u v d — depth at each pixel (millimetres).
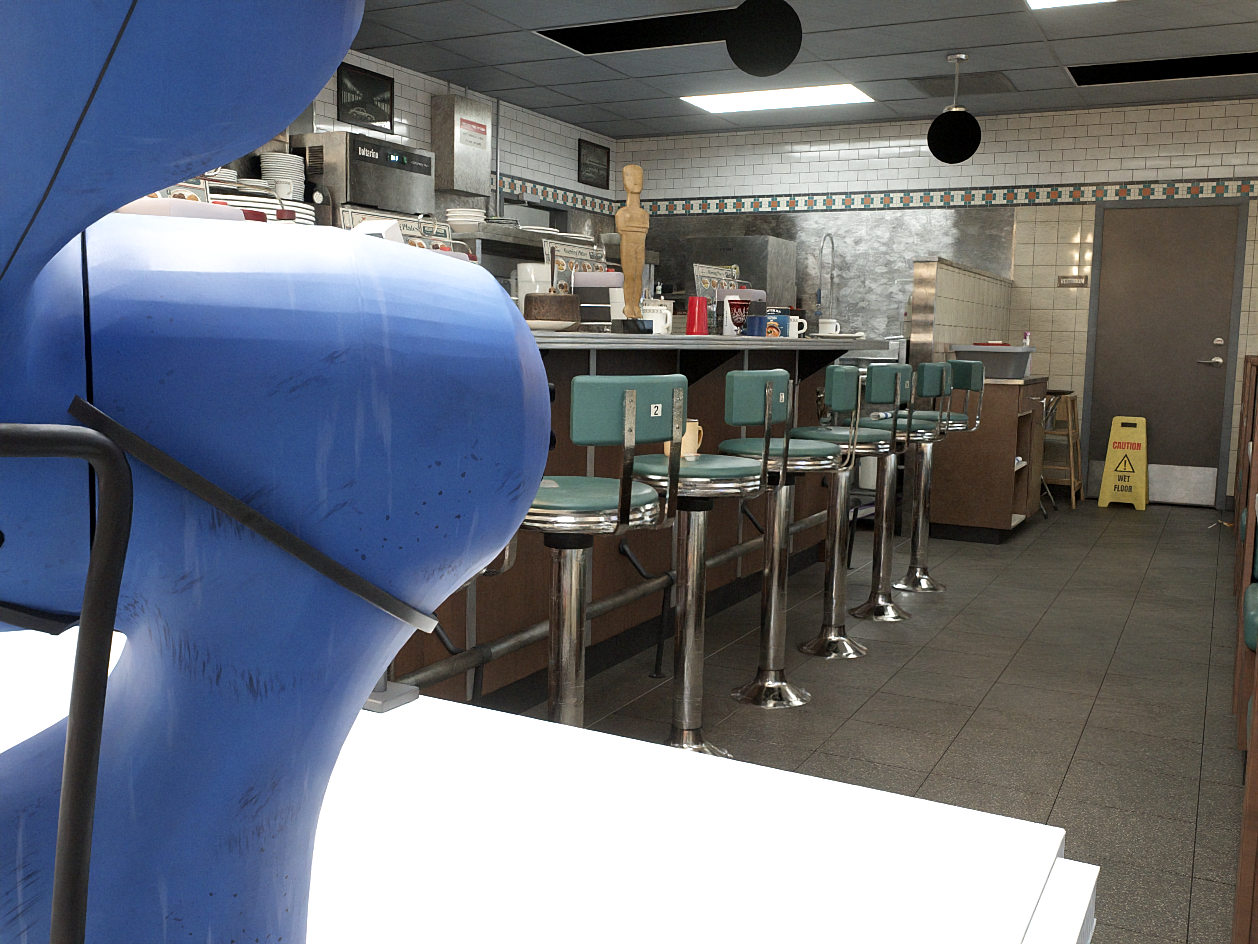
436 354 303
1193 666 3999
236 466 277
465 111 7558
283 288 290
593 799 948
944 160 6714
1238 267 7745
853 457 3374
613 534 2190
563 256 3981
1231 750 3169
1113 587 5282
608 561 3689
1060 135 8184
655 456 2966
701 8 5836
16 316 237
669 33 6336
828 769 2961
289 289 291
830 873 826
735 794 965
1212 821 2689
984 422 6303
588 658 3679
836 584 4042
